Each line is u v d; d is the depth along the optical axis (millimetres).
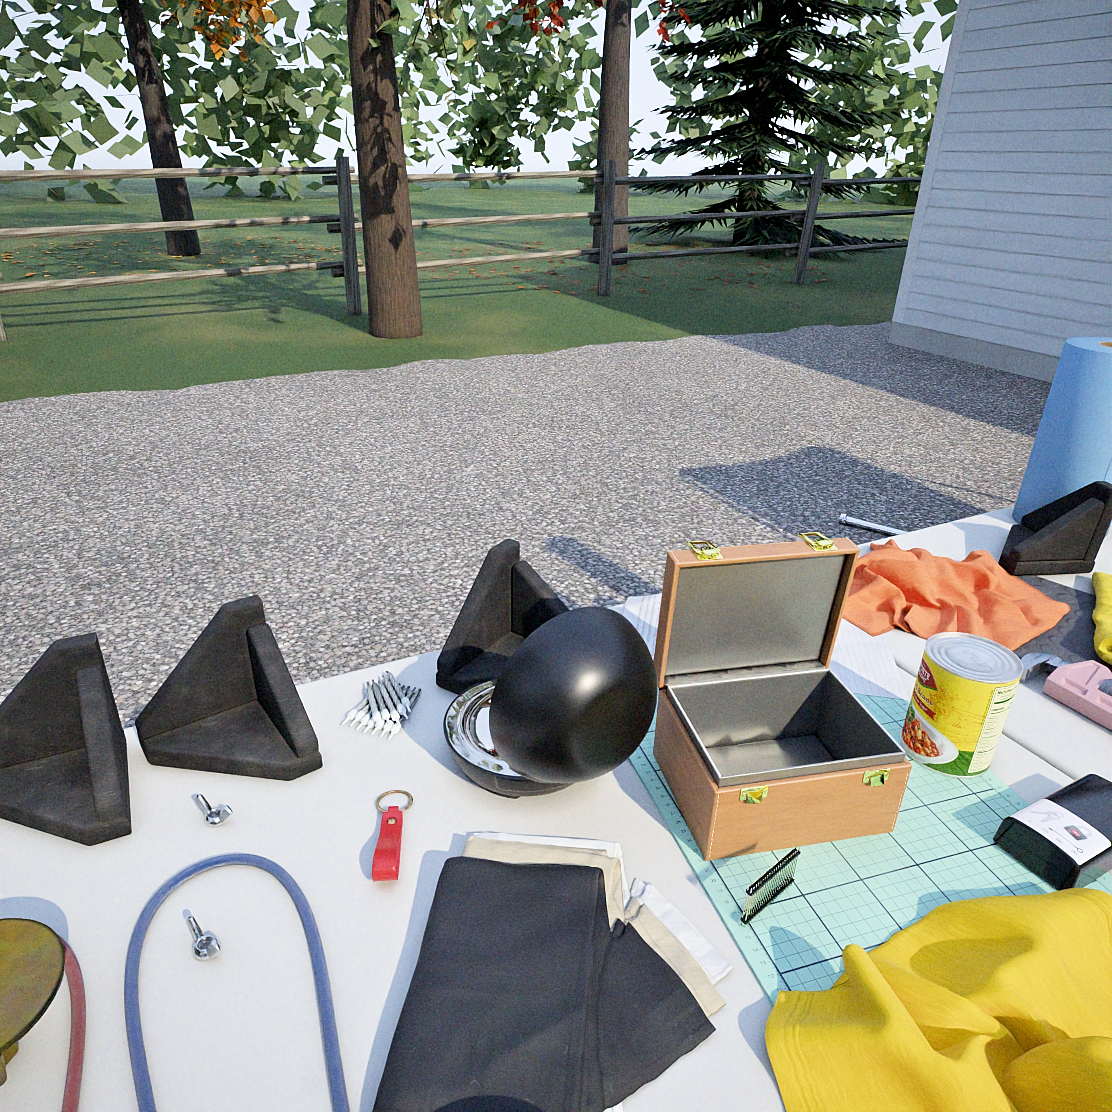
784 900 572
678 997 495
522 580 817
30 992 442
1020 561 1021
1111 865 600
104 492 3144
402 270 5754
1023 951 496
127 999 491
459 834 625
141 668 2085
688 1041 477
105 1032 480
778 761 696
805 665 708
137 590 2452
